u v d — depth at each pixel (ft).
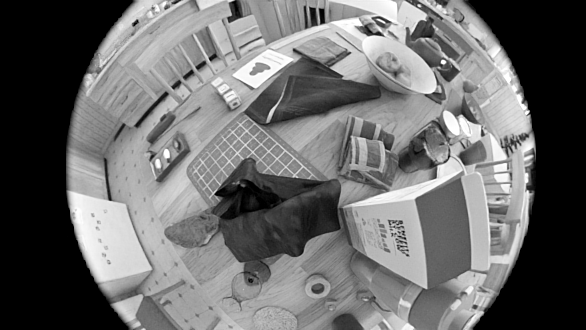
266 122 1.095
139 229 3.021
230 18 4.297
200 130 1.165
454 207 0.252
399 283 0.408
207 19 1.188
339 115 1.208
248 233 0.804
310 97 1.179
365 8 2.106
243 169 0.883
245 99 1.243
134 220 3.079
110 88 1.896
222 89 1.145
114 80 1.881
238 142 1.126
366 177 1.010
